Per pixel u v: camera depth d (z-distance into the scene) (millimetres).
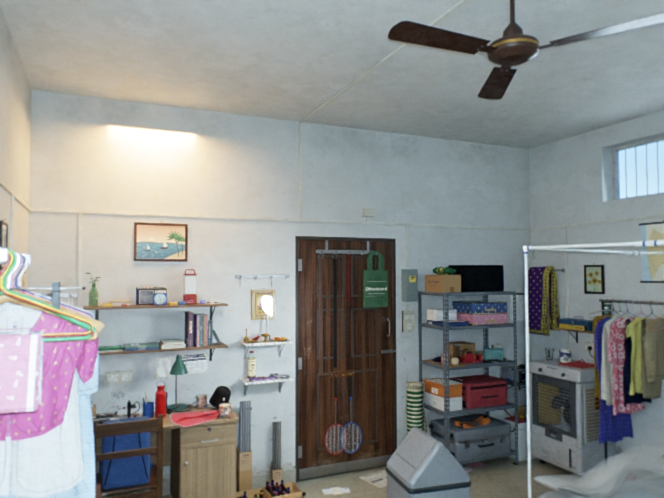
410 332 5003
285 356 4537
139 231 4089
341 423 4725
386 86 3788
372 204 4928
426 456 2904
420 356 5020
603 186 4882
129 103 4103
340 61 3338
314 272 4672
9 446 1468
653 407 4401
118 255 4033
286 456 4509
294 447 4541
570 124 4772
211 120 4353
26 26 2856
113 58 3284
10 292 1304
